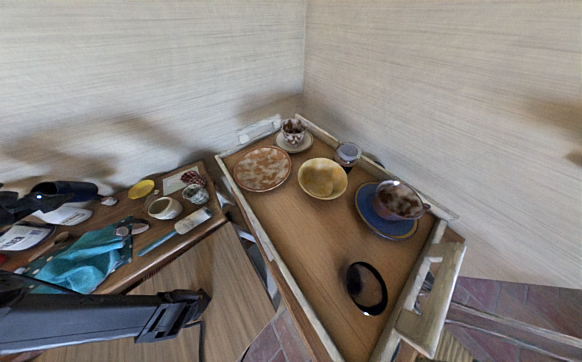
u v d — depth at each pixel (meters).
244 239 0.946
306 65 0.705
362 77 0.509
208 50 0.466
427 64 0.360
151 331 0.268
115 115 0.434
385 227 0.261
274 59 0.616
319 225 0.273
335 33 0.511
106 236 0.456
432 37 0.332
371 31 0.422
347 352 0.172
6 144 0.353
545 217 0.325
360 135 0.643
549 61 0.240
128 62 0.383
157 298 0.297
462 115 0.353
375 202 0.258
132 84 0.414
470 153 0.375
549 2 0.220
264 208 0.296
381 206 0.241
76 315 0.208
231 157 0.396
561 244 0.325
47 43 0.302
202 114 0.585
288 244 0.251
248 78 0.602
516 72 0.269
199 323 0.352
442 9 0.302
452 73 0.334
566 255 0.327
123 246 0.442
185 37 0.416
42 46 0.301
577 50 0.220
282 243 0.252
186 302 0.324
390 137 0.533
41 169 0.415
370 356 0.171
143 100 0.450
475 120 0.340
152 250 0.437
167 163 0.631
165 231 0.474
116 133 0.463
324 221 0.278
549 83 0.249
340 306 0.199
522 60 0.259
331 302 0.202
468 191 0.418
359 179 0.348
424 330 0.147
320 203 0.304
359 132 0.639
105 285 0.382
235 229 0.538
